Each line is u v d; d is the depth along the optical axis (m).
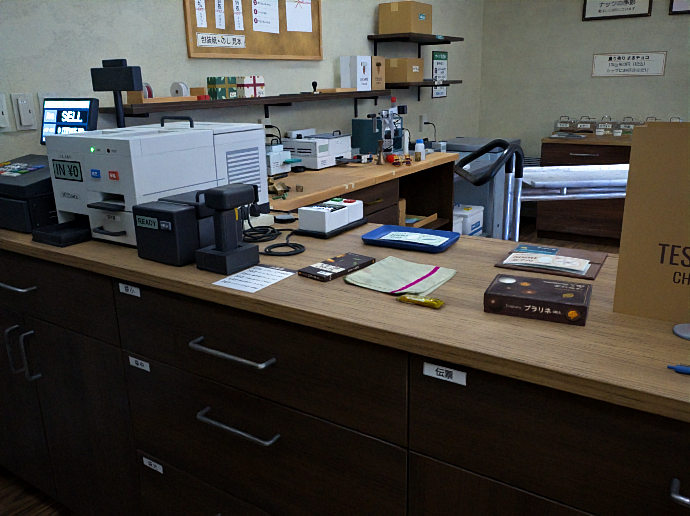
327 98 3.044
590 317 0.962
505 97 5.145
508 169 2.212
